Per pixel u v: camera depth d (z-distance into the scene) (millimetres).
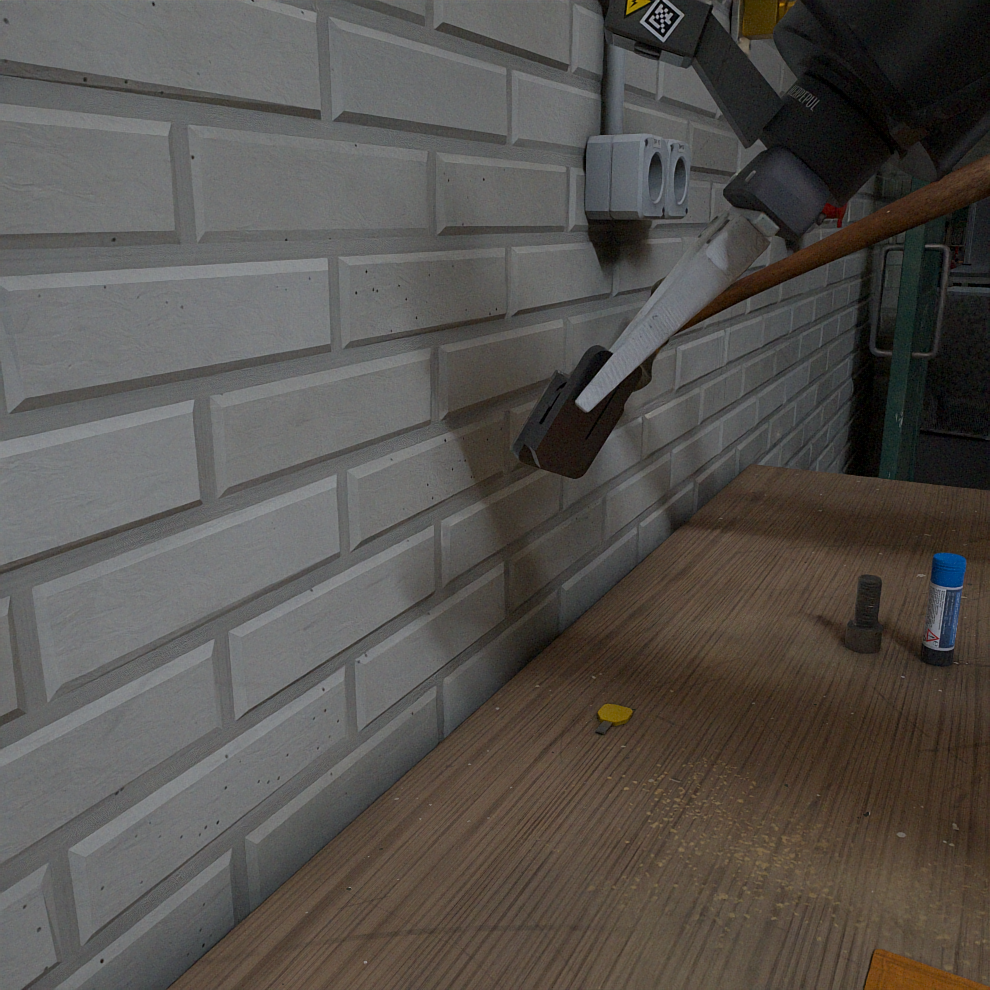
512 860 580
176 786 492
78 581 422
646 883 561
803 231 397
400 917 533
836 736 719
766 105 430
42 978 434
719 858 582
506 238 735
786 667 830
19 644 401
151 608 461
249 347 496
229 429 492
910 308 2262
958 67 384
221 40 453
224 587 503
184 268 454
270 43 481
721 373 1350
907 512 1265
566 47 776
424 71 603
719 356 1316
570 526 921
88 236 404
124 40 406
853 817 622
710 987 485
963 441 5753
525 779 664
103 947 464
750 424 1534
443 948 511
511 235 742
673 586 1011
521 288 761
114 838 457
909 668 828
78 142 392
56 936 438
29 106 375
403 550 655
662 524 1183
